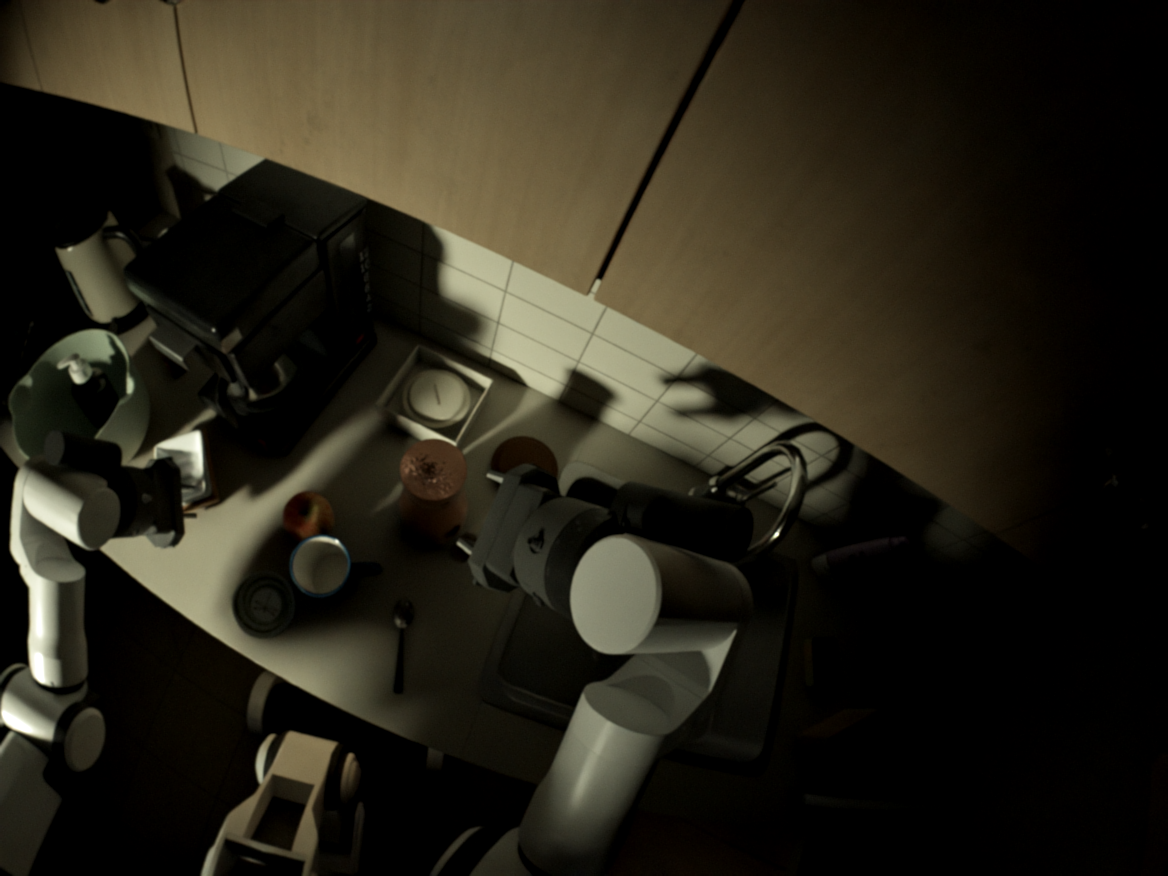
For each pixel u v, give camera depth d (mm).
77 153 869
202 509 541
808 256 178
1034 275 139
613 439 858
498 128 171
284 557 565
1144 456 171
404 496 568
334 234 481
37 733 187
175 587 478
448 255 636
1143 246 102
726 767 634
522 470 408
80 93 167
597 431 853
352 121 180
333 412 689
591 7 122
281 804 547
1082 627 682
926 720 797
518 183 192
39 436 390
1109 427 172
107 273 496
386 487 669
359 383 729
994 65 91
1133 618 564
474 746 542
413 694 548
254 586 521
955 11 84
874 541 754
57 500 248
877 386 220
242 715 1021
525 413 818
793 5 104
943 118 113
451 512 578
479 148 181
